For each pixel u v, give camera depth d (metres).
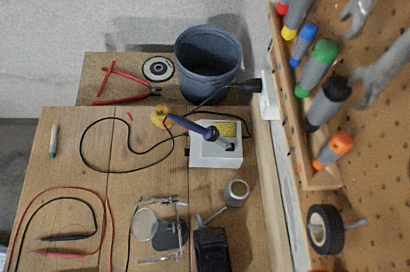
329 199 0.453
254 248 0.762
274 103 0.693
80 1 1.125
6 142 1.806
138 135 0.887
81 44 1.310
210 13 1.200
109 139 0.874
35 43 1.293
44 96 1.620
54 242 0.736
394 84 0.312
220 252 0.675
